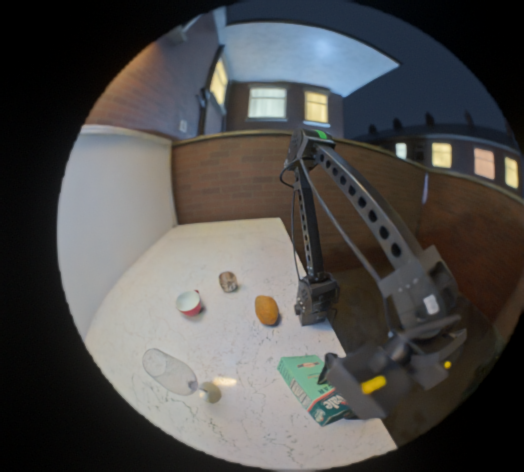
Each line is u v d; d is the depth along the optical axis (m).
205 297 0.499
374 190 0.192
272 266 0.746
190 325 0.359
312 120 3.982
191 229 1.192
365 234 2.030
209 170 1.261
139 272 0.525
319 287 0.348
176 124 1.138
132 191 0.575
